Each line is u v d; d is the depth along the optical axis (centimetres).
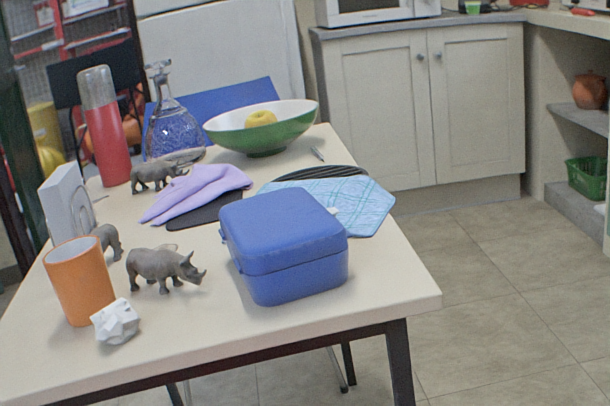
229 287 76.6
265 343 68.2
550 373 183.2
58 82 317.7
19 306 79.2
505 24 235.5
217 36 187.8
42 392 62.1
